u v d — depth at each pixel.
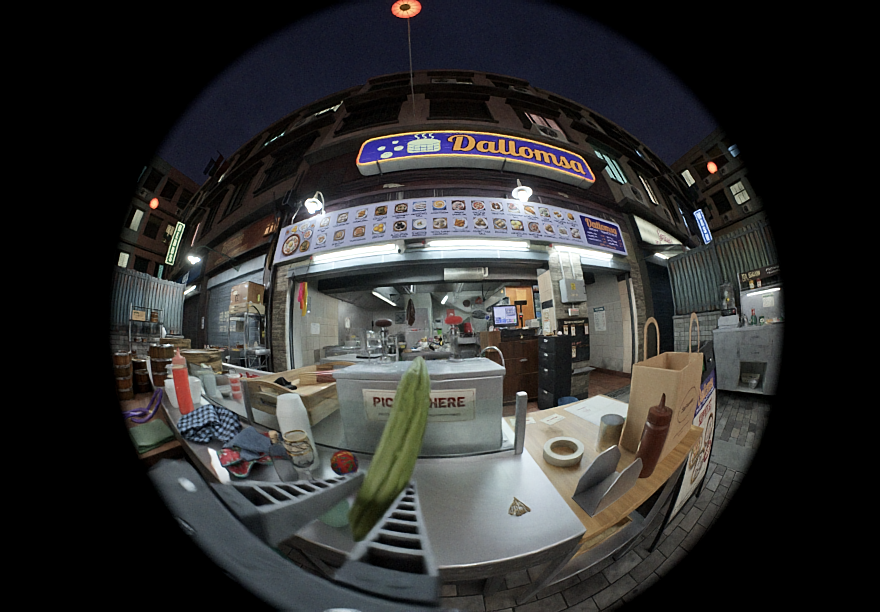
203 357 0.501
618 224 2.212
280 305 2.107
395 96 2.380
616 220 2.374
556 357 1.816
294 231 2.072
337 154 2.313
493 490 0.209
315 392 0.362
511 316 2.708
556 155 2.181
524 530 0.119
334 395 0.453
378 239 2.075
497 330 2.506
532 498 0.174
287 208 2.079
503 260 2.269
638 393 0.277
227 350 1.700
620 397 1.778
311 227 2.079
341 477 0.092
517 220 2.135
